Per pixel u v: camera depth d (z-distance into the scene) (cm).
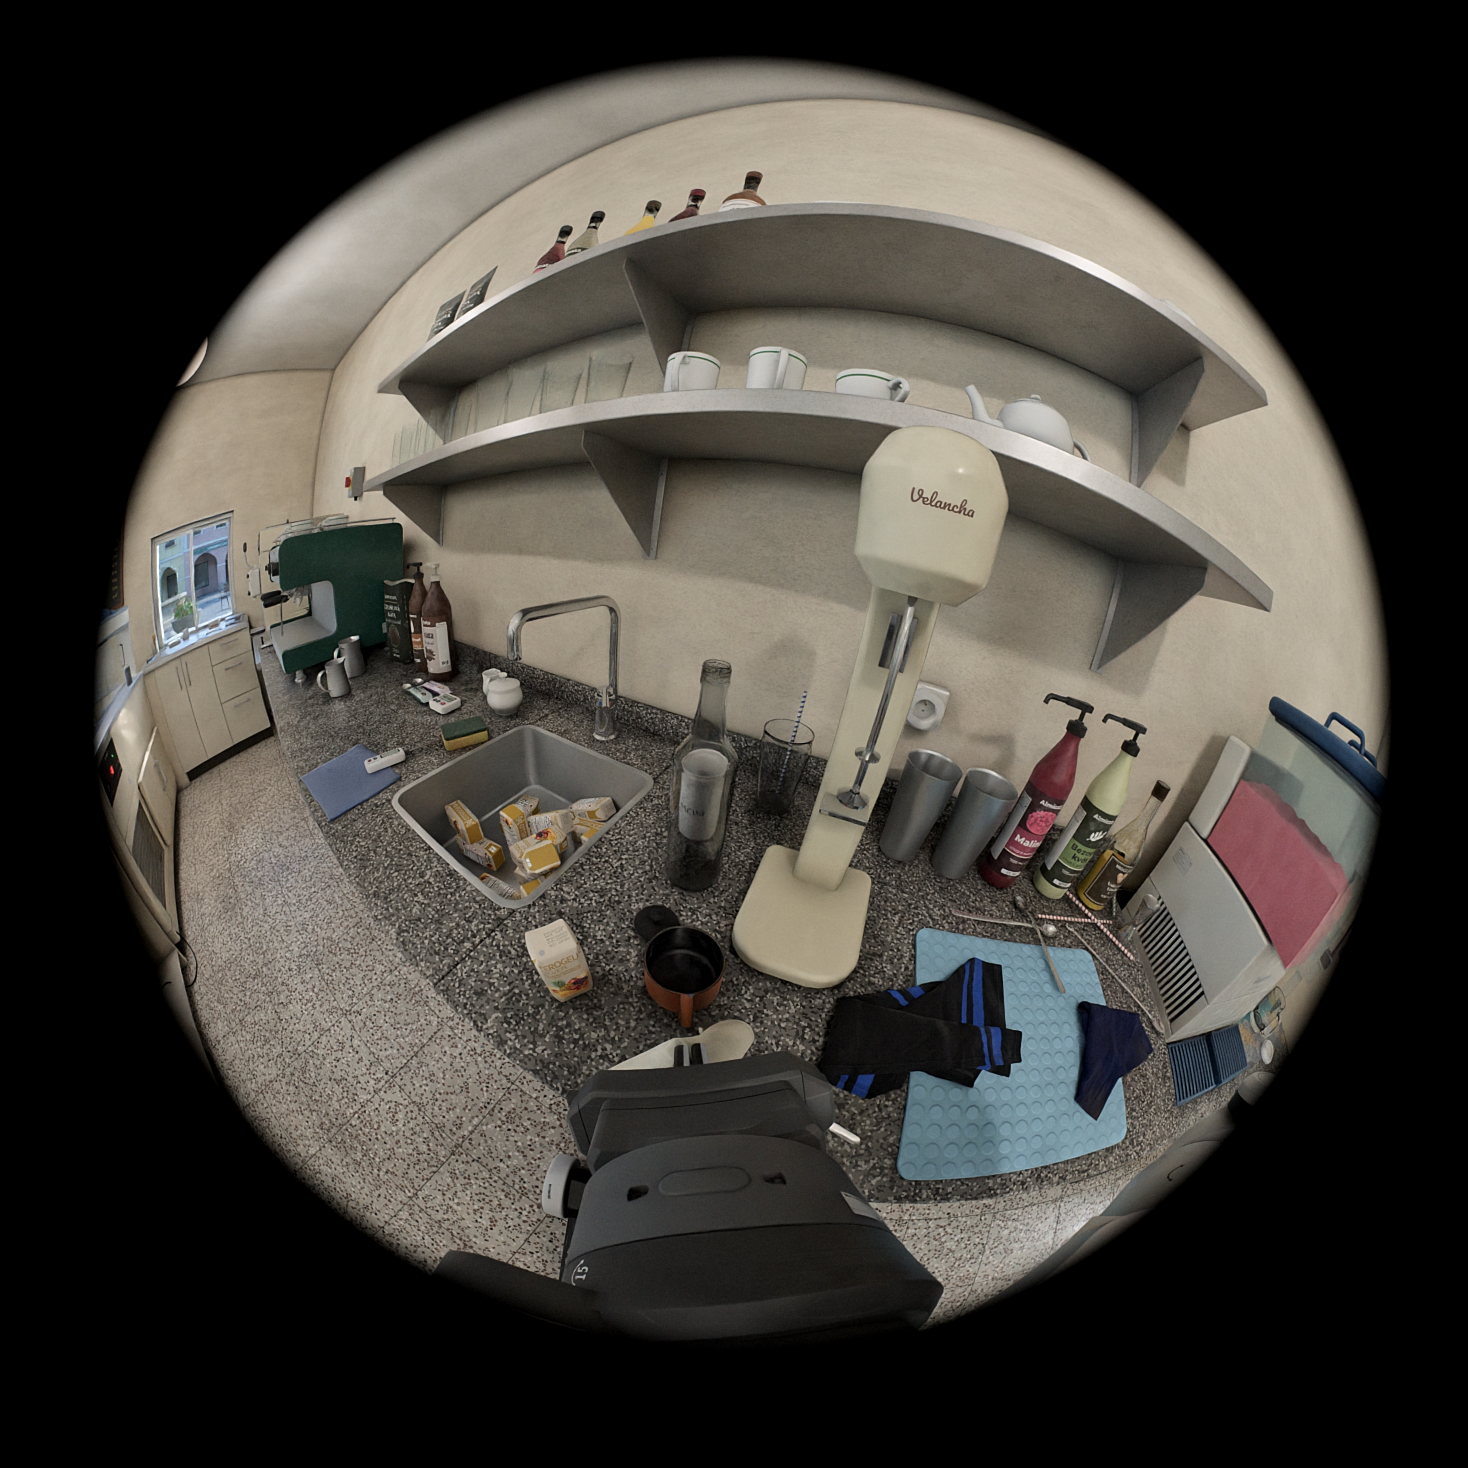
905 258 24.5
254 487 86.5
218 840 58.1
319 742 50.6
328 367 91.9
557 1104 59.9
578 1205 26.7
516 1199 26.8
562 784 78.4
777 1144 6.2
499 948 32.1
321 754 48.0
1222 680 35.1
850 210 18.1
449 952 29.1
